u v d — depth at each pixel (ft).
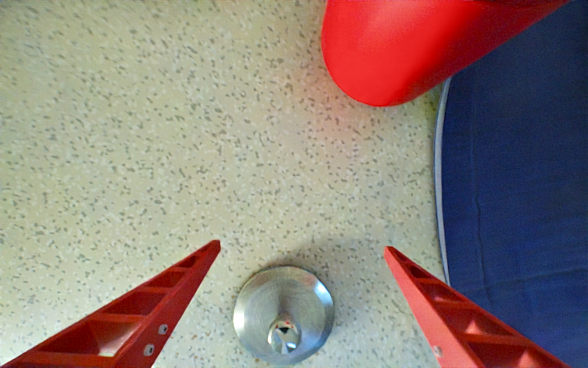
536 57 0.478
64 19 0.447
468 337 0.204
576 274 0.471
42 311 0.465
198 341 0.480
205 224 0.472
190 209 0.469
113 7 0.450
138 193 0.464
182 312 0.275
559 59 0.481
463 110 0.460
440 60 0.274
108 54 0.452
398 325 0.496
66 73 0.450
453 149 0.469
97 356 0.182
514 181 0.481
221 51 0.461
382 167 0.483
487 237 0.484
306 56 0.468
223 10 0.458
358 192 0.482
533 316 0.481
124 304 0.249
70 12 0.447
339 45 0.349
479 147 0.476
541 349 0.193
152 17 0.453
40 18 0.445
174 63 0.458
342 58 0.363
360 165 0.480
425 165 0.486
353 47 0.322
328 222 0.482
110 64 0.453
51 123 0.453
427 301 0.249
